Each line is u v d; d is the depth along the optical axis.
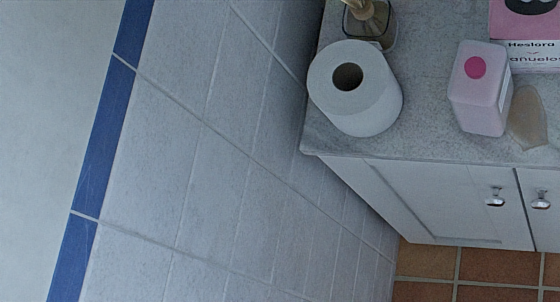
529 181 1.300
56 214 0.707
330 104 1.101
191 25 0.922
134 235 0.835
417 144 1.182
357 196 1.634
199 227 0.971
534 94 1.201
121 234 0.808
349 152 1.182
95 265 0.768
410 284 1.996
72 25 0.713
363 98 1.102
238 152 1.066
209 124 0.985
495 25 1.102
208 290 1.005
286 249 1.260
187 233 0.943
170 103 0.886
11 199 0.650
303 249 1.337
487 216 1.623
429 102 1.202
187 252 0.948
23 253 0.668
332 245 1.491
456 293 1.989
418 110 1.199
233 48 1.033
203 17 0.949
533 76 1.211
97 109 0.758
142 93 0.830
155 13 0.846
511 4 1.111
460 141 1.182
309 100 1.209
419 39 1.236
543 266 2.004
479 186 1.356
